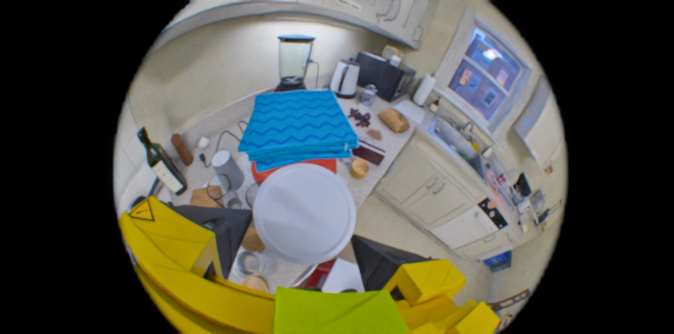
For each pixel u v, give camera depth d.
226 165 0.308
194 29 0.129
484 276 1.128
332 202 0.107
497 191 0.715
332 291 0.319
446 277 0.051
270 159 0.266
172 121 0.273
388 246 0.097
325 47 0.655
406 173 1.164
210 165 0.402
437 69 0.951
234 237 0.061
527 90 0.371
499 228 0.736
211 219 0.051
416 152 0.995
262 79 0.528
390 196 1.422
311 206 0.102
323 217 0.101
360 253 0.099
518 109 0.556
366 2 0.243
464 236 1.060
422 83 1.004
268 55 0.458
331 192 0.110
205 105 0.375
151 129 0.194
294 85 0.506
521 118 0.546
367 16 0.301
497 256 1.046
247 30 0.296
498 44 0.399
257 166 0.255
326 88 0.884
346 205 0.109
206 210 0.057
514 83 0.513
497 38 0.349
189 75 0.241
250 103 0.545
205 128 0.417
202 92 0.331
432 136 0.851
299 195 0.103
